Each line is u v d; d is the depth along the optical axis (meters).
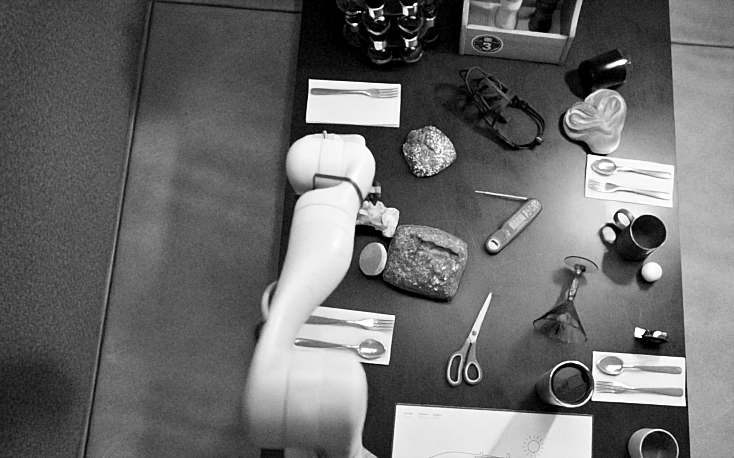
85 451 1.492
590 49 1.500
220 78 1.715
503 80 1.459
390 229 1.286
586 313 1.362
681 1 1.913
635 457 1.267
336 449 0.588
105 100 1.504
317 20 1.444
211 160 1.662
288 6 1.774
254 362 0.567
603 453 1.303
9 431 1.196
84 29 1.396
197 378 1.543
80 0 1.374
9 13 1.145
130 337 1.546
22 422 1.235
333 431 0.558
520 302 1.352
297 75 1.411
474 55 1.465
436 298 1.324
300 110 1.394
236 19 1.754
